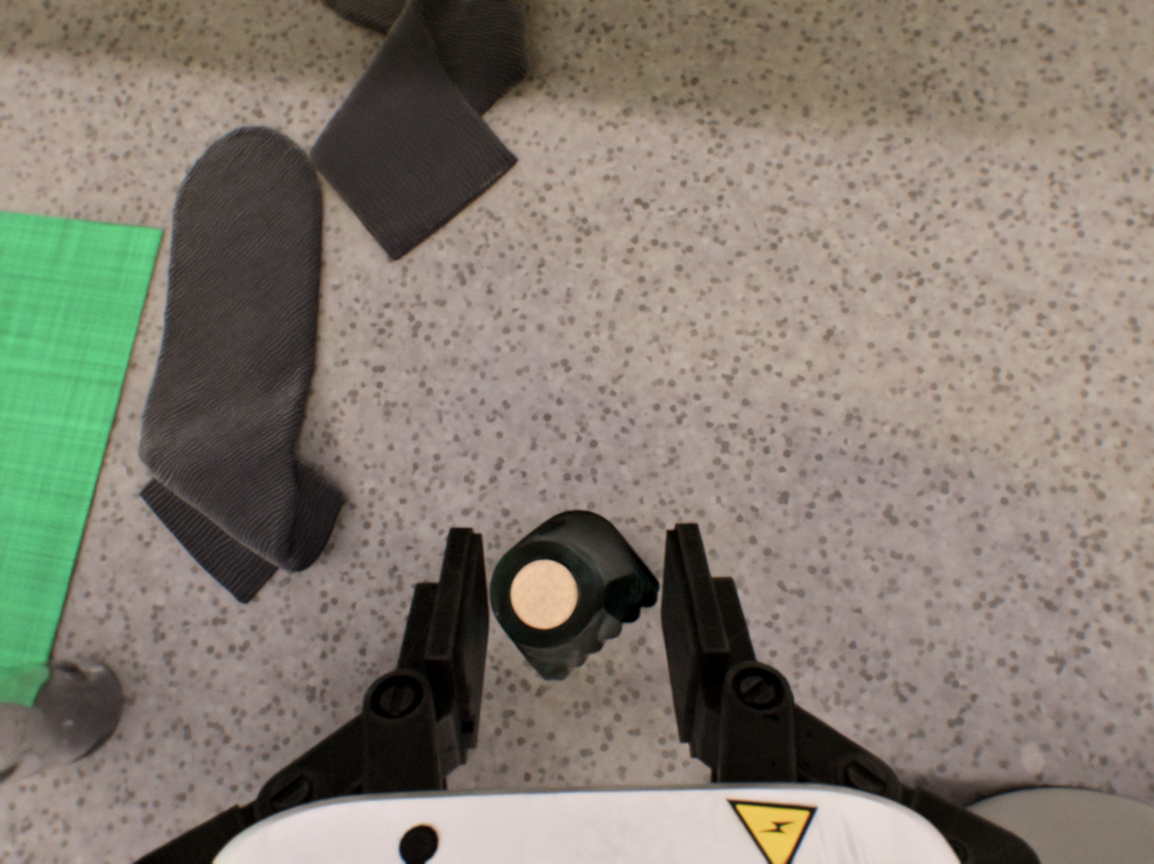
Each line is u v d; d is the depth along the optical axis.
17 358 0.326
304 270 0.318
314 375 0.314
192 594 0.301
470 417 0.304
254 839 0.096
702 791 0.101
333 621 0.294
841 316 0.297
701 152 0.316
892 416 0.288
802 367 0.295
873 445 0.287
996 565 0.275
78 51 0.355
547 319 0.308
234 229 0.325
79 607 0.305
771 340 0.298
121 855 0.285
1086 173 0.298
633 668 0.280
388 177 0.320
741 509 0.287
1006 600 0.272
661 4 0.330
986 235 0.298
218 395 0.308
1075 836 0.216
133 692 0.296
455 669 0.139
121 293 0.327
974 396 0.287
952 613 0.273
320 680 0.290
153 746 0.292
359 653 0.291
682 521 0.288
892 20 0.318
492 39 0.320
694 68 0.323
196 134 0.340
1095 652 0.266
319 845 0.095
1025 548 0.275
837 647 0.275
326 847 0.095
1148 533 0.272
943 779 0.263
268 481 0.287
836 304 0.298
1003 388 0.286
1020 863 0.114
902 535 0.280
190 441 0.296
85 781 0.292
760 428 0.292
